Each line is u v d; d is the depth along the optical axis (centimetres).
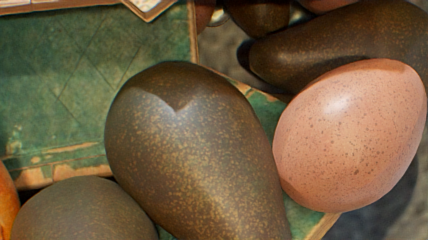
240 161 32.8
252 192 32.7
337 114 33.3
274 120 41.4
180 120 32.4
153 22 38.5
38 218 31.6
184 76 33.4
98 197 32.5
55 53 38.6
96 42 38.6
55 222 31.2
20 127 38.6
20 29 38.7
